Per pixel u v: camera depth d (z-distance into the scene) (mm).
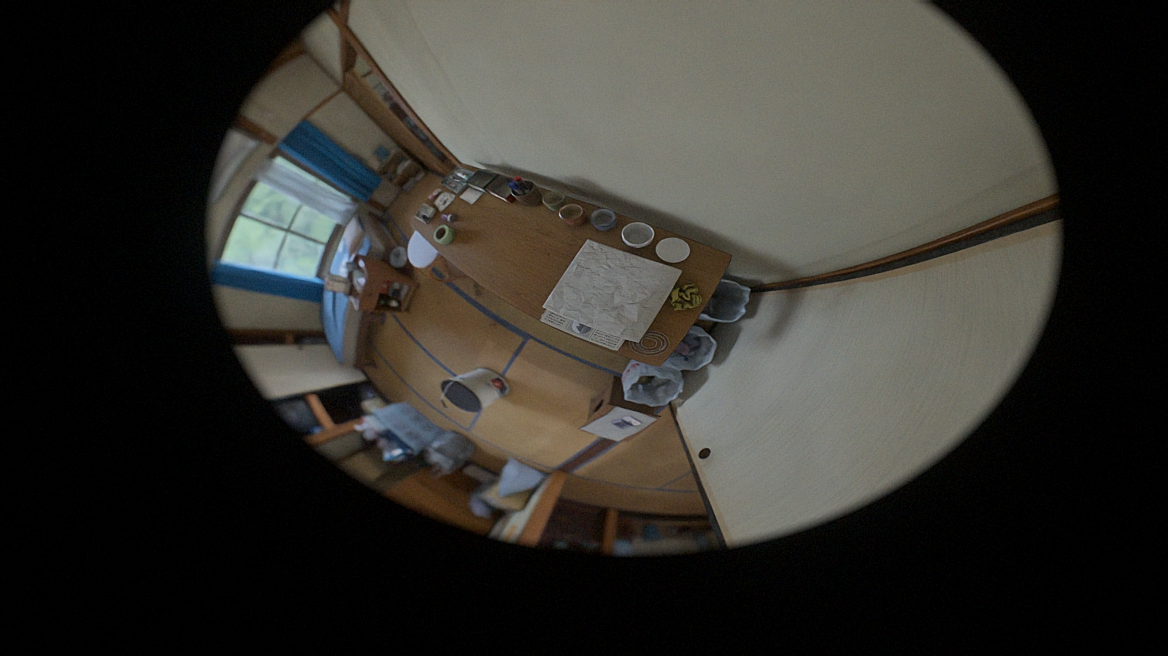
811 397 222
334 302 603
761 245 596
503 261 643
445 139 733
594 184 670
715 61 155
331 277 466
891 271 272
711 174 405
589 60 206
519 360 1089
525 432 718
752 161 319
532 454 541
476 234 686
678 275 579
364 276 710
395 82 244
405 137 994
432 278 1042
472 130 562
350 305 679
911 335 119
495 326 1195
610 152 467
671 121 307
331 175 601
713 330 1175
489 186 724
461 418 672
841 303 404
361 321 761
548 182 807
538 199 703
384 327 1025
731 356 755
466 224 705
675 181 484
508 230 691
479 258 646
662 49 158
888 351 147
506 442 594
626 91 266
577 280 568
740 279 1038
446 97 363
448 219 681
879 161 156
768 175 331
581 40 159
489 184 737
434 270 1356
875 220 253
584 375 1065
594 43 165
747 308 988
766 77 149
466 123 518
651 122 326
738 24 79
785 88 152
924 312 119
